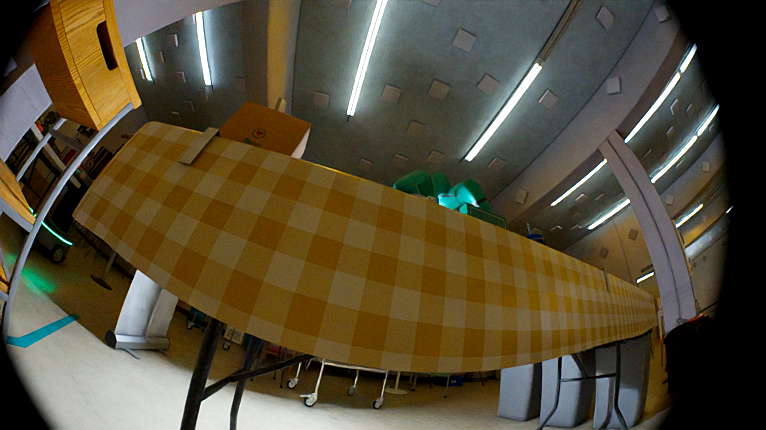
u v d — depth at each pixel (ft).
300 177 0.654
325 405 4.144
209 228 0.496
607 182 10.038
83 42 0.474
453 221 0.703
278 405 3.314
